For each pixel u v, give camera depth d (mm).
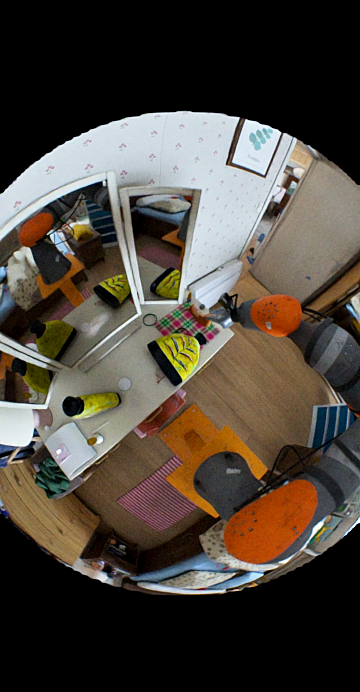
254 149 168
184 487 437
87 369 565
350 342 204
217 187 363
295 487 158
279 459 1188
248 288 1855
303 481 160
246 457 497
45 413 453
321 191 424
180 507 953
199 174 275
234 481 320
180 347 583
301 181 500
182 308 723
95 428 507
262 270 1757
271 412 1352
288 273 1473
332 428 1016
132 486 987
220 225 608
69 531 354
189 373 577
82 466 439
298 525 83
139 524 827
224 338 701
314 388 1503
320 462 175
